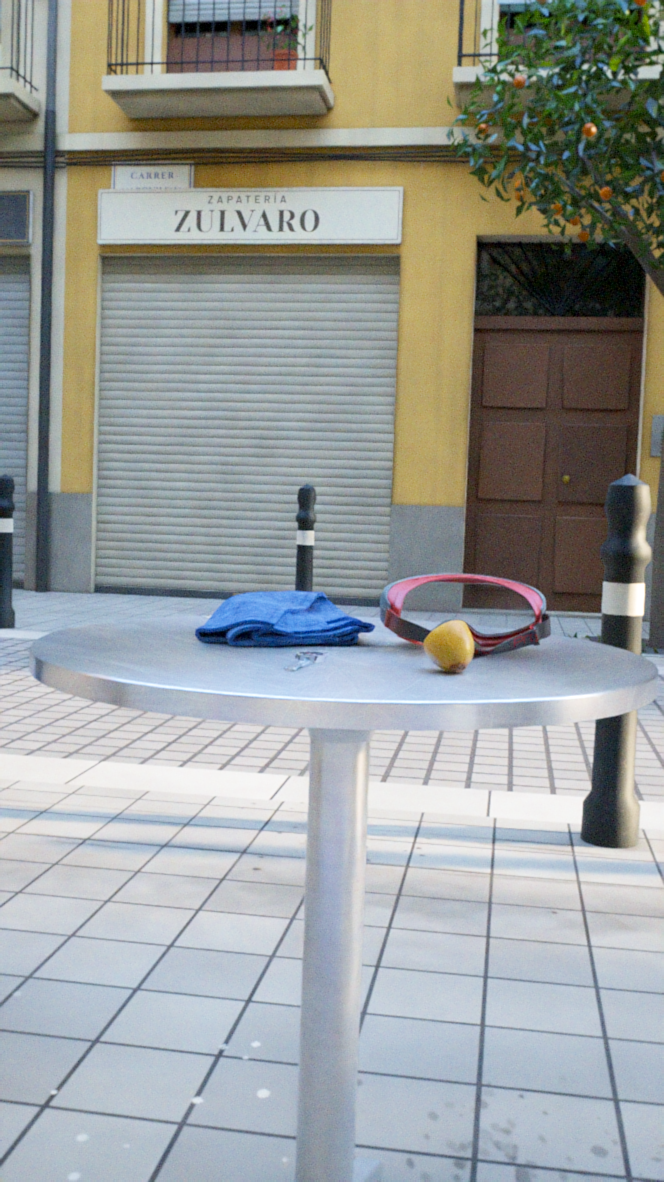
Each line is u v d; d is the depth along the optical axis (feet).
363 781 3.668
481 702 2.770
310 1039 3.713
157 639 3.705
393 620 3.592
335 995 3.679
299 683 2.921
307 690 2.818
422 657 3.499
